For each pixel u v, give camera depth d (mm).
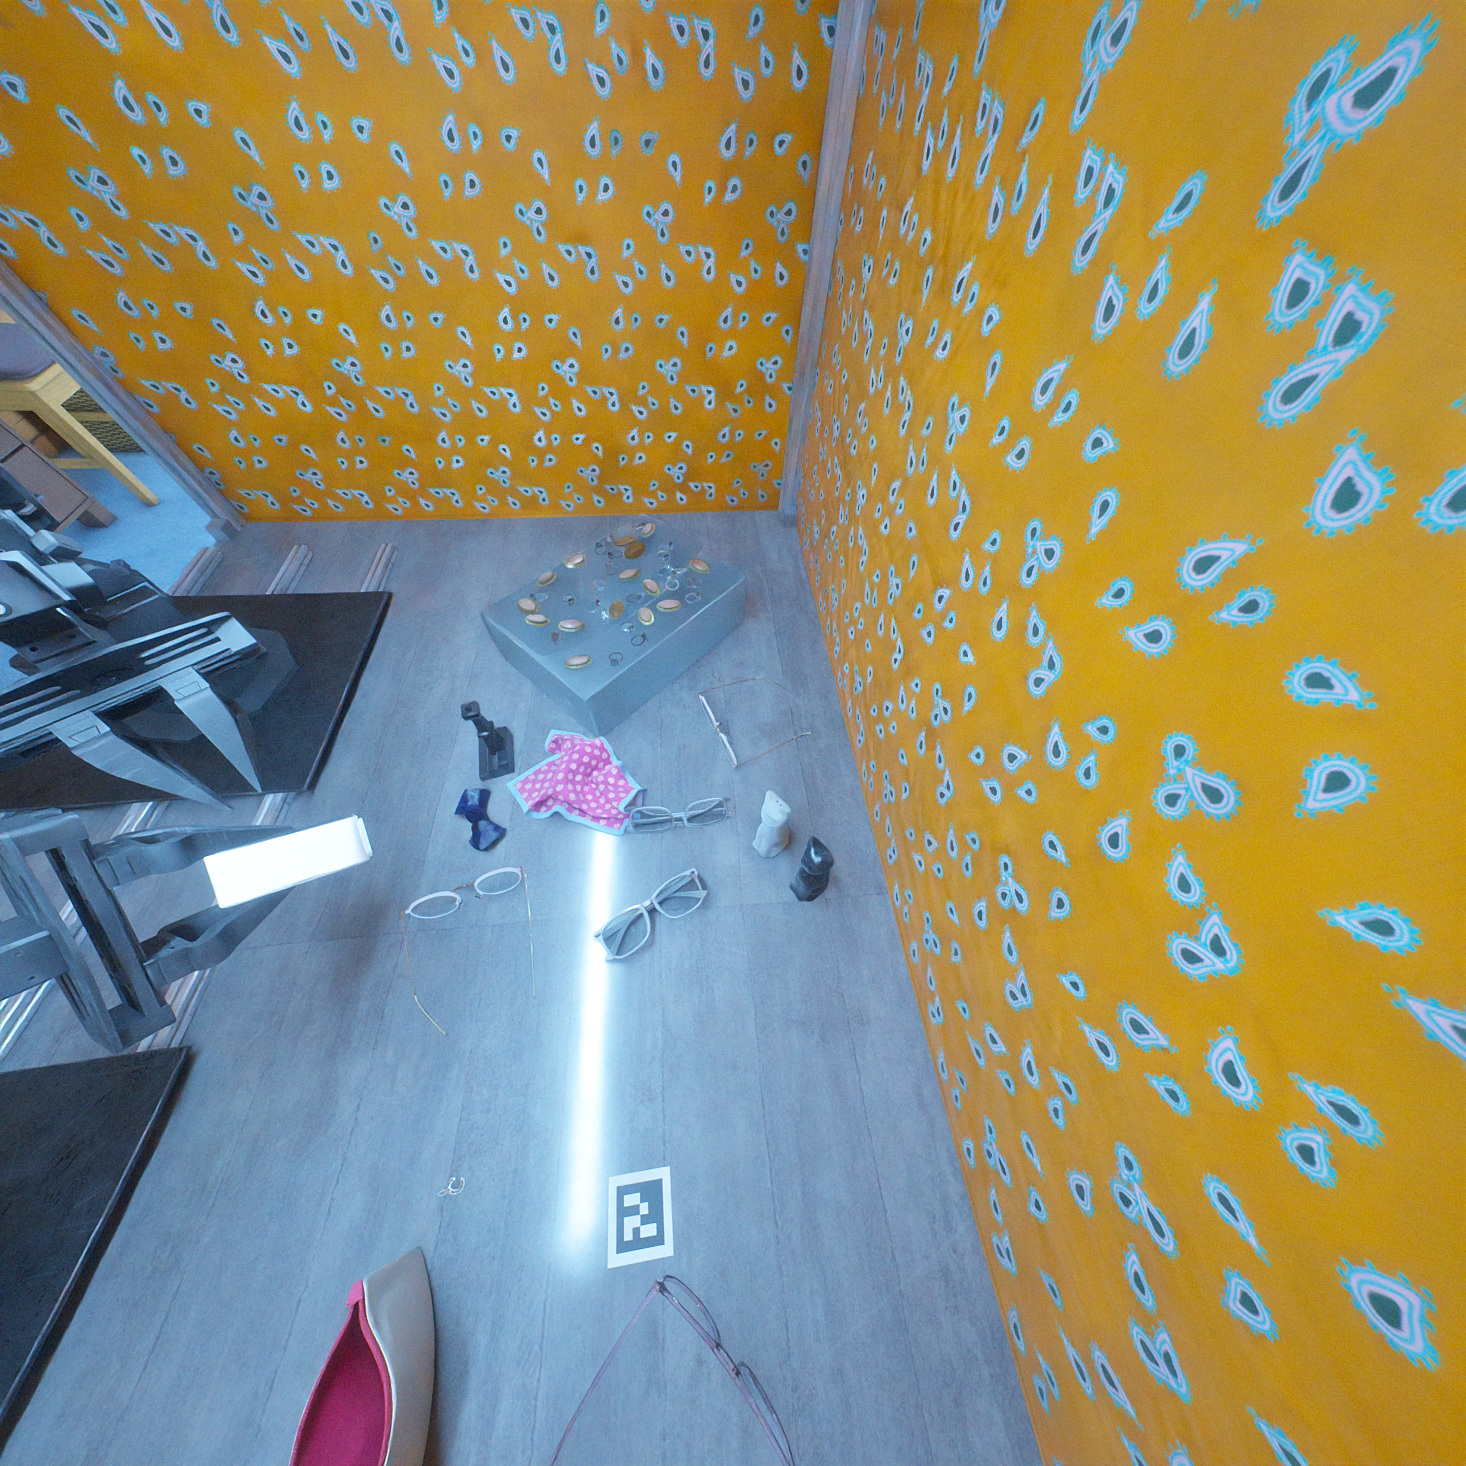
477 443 909
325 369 808
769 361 839
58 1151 478
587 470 962
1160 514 248
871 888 633
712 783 709
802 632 870
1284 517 200
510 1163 489
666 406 881
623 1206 474
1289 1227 219
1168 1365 285
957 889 459
